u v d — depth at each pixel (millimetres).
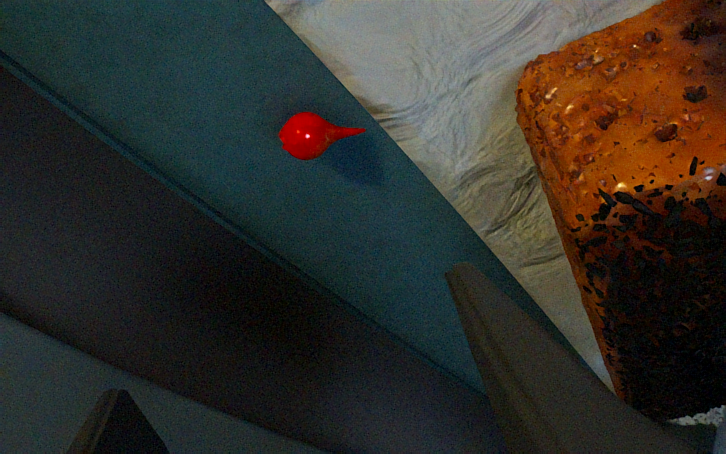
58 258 194
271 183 211
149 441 65
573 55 162
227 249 286
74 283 196
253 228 231
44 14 148
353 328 360
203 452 198
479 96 187
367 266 256
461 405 455
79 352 173
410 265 258
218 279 269
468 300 54
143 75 169
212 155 198
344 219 230
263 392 261
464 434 435
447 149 205
